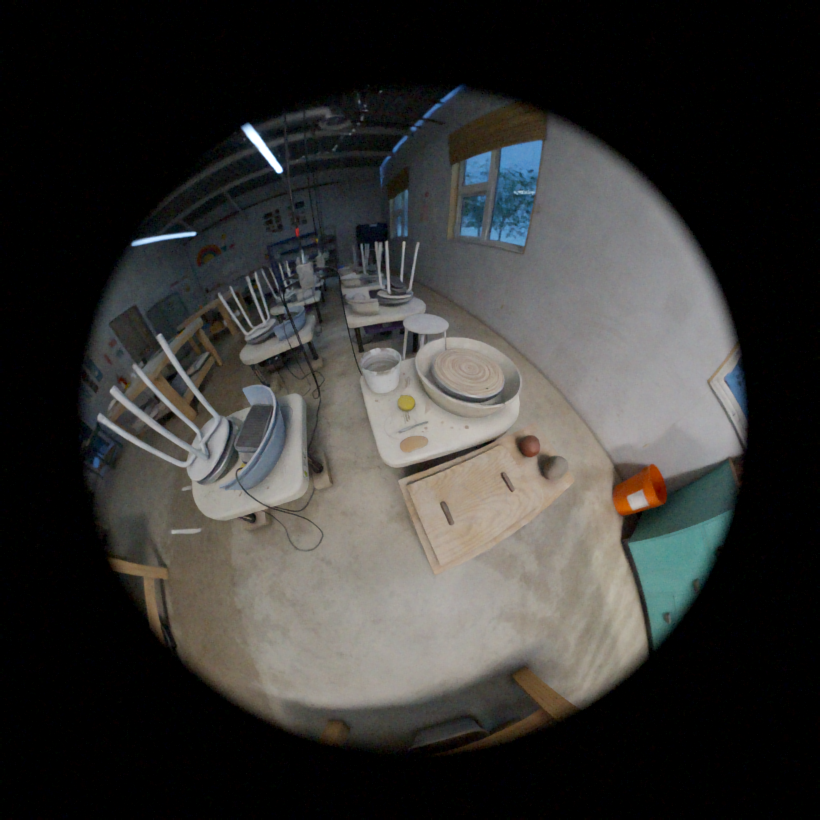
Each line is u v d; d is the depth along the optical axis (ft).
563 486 1.556
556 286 3.306
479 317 7.066
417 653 1.300
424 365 2.592
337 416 3.882
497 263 4.794
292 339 3.506
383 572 2.154
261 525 2.270
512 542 2.366
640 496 1.713
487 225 4.429
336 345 5.683
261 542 2.159
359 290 4.376
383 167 7.032
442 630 1.558
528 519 1.394
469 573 2.126
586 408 3.740
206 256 6.400
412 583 2.060
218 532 2.021
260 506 1.480
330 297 9.558
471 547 1.250
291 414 2.194
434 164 3.591
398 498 2.889
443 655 1.259
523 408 4.112
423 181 4.997
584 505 2.560
